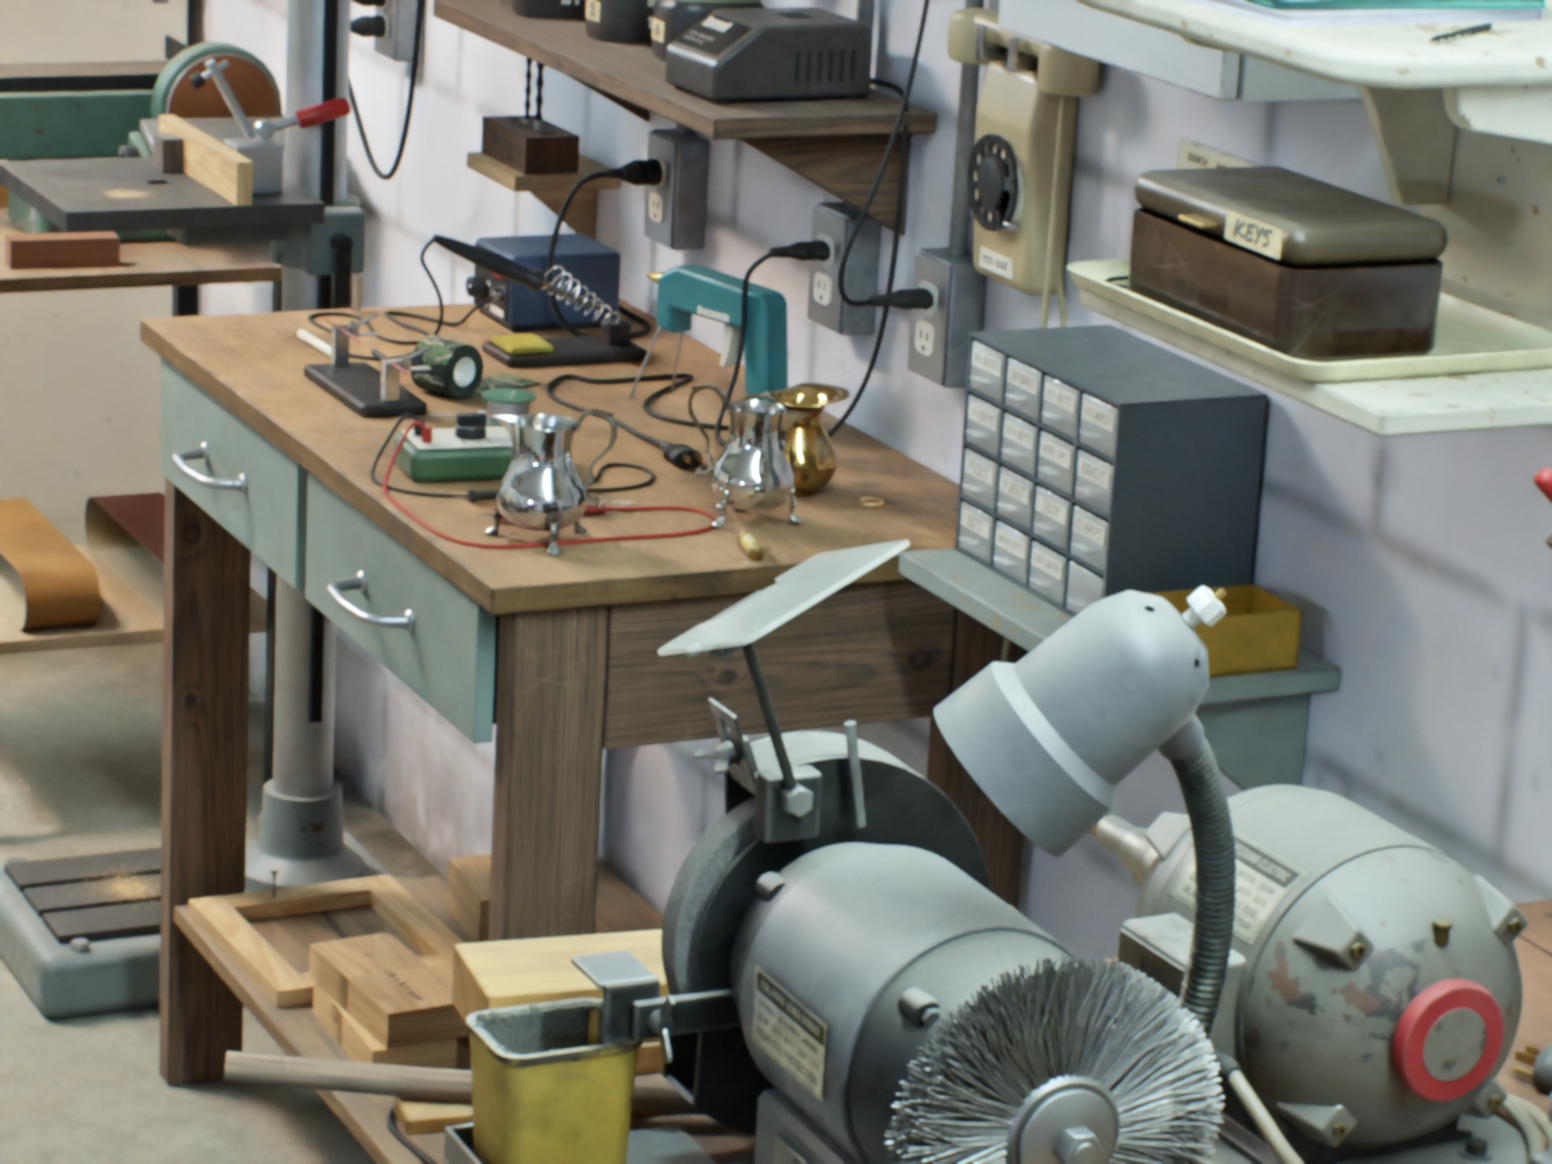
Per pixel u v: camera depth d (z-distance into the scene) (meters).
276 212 4.457
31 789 5.364
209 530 4.282
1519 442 2.944
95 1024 4.608
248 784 5.430
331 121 4.564
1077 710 1.936
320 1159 4.288
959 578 3.370
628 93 3.813
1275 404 3.244
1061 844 1.961
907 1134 1.904
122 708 5.713
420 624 3.529
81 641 5.160
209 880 4.399
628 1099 2.156
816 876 2.078
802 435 3.651
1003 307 3.652
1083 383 3.242
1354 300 2.657
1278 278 2.644
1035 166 3.492
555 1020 2.188
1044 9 3.239
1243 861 2.204
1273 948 2.152
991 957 1.974
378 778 5.341
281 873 4.802
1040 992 1.899
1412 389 2.624
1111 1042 1.930
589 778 3.442
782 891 2.091
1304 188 2.766
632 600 3.398
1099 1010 1.920
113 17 5.712
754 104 3.725
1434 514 3.050
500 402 3.845
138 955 4.628
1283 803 2.241
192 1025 4.440
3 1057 4.504
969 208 3.679
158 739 5.591
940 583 3.374
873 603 3.517
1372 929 2.134
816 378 4.021
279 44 5.489
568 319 4.279
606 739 3.438
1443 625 3.050
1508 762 2.986
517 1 4.181
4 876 4.823
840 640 3.513
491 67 4.771
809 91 3.745
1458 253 2.972
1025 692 1.949
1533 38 2.591
